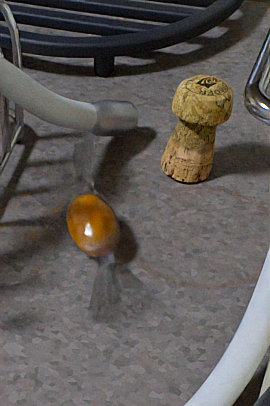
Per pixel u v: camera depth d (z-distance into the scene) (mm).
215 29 458
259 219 353
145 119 403
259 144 388
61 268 334
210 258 337
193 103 345
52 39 417
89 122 361
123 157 383
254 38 451
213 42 449
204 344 306
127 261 336
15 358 302
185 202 361
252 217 354
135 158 383
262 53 330
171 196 364
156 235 347
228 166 378
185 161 363
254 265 334
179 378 295
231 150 386
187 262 336
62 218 355
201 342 306
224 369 274
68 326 312
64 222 353
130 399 289
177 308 318
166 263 335
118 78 428
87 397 289
